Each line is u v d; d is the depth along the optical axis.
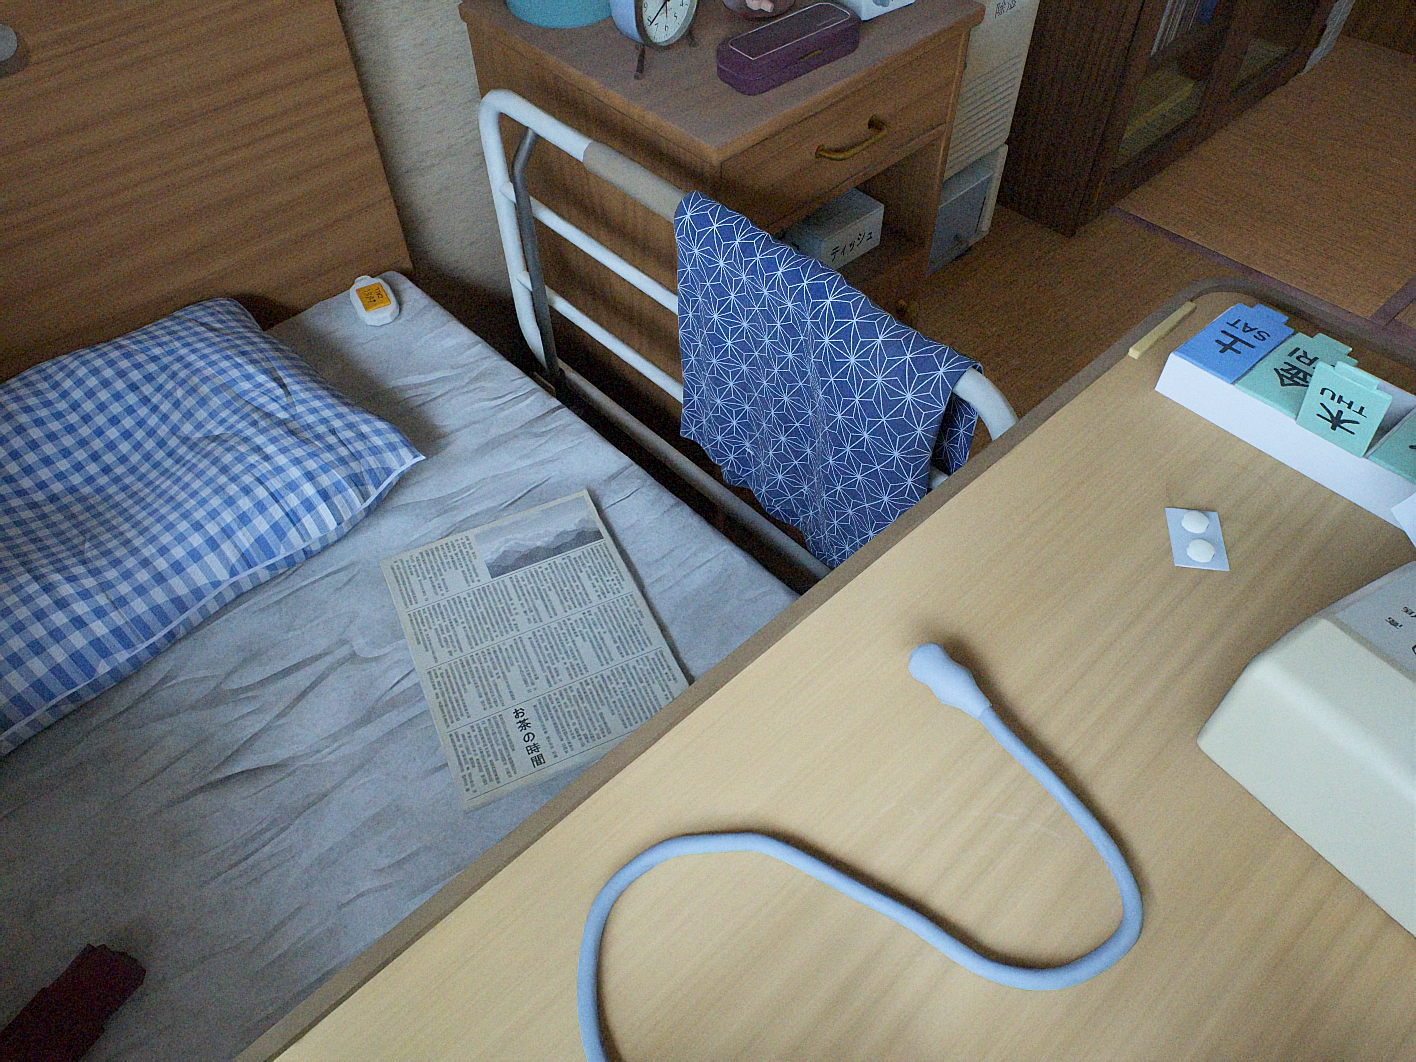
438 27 1.242
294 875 0.783
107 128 0.996
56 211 1.006
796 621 0.470
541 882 0.400
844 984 0.375
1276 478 0.525
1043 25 1.739
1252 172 2.047
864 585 0.487
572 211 1.265
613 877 0.394
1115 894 0.394
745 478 1.051
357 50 1.191
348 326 1.193
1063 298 1.818
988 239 1.932
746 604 0.932
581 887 0.399
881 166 1.224
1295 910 0.389
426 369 1.143
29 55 0.926
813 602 0.475
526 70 1.171
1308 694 0.370
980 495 0.522
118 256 1.068
